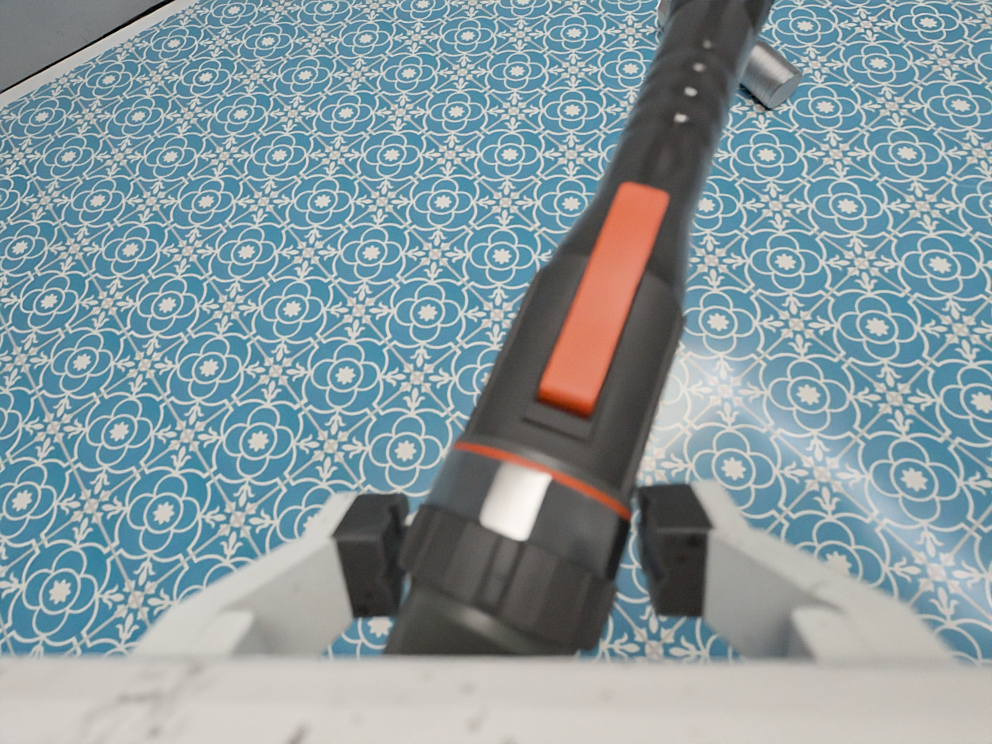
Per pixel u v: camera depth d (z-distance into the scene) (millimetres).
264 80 418
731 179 339
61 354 327
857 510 252
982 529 244
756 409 276
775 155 344
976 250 303
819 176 334
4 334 337
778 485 260
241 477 285
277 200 364
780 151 345
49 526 283
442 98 392
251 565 78
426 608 75
